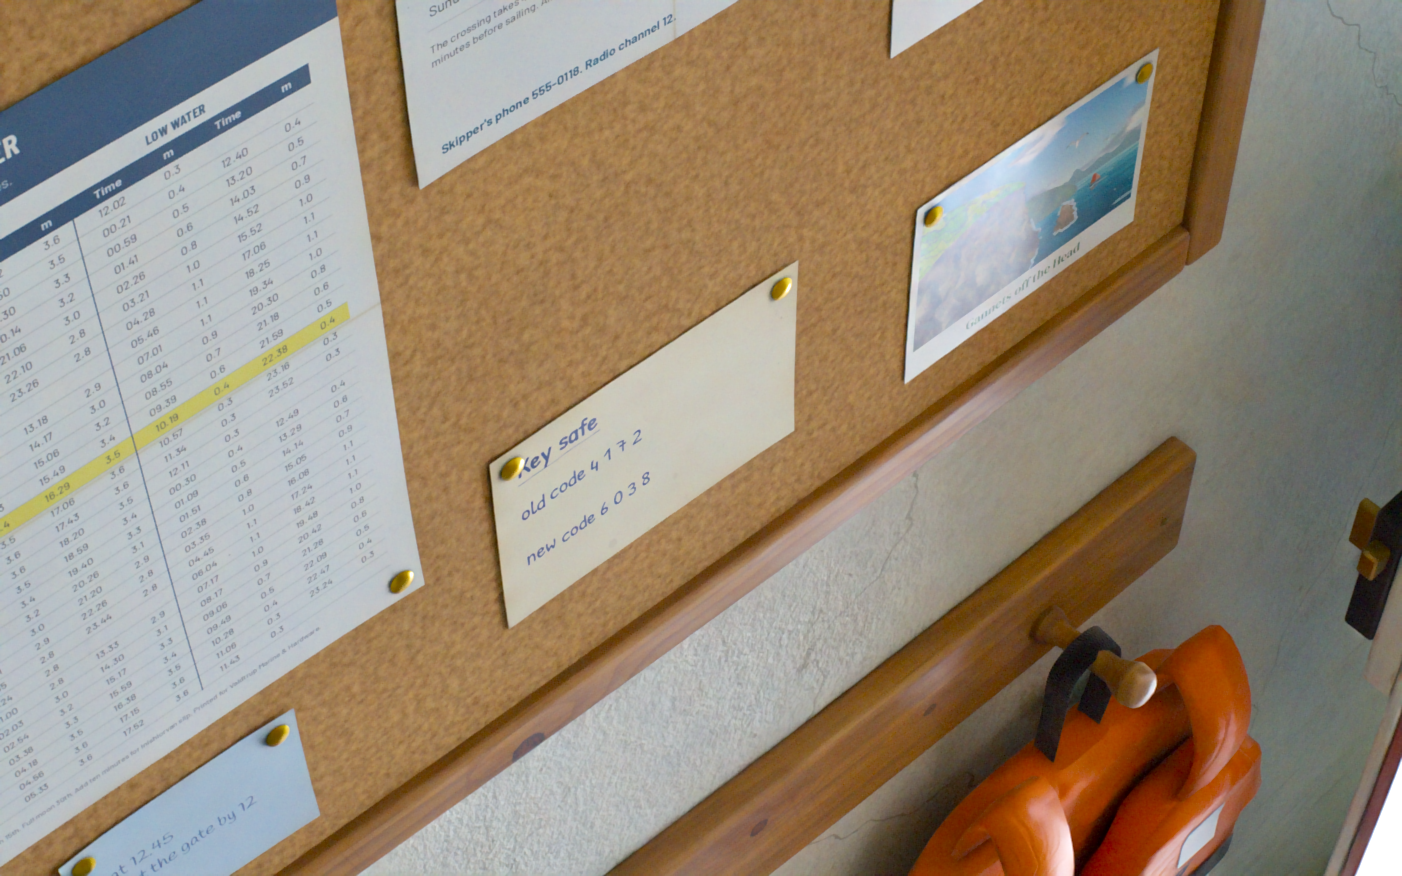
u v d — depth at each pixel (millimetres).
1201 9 1085
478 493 904
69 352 710
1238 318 1347
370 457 843
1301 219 1332
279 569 843
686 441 984
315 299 775
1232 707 1388
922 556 1232
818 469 1076
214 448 781
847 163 952
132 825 865
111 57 658
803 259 970
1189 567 1518
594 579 996
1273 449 1505
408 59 744
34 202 668
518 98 791
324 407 809
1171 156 1146
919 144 982
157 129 686
